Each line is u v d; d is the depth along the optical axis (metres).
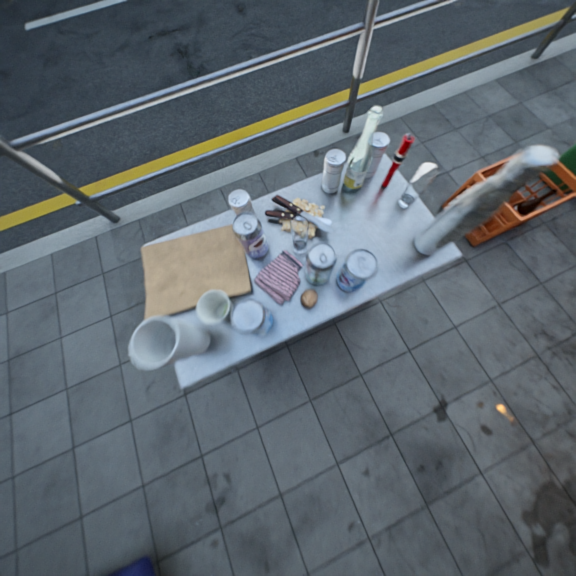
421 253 0.513
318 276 0.424
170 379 1.032
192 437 0.957
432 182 1.307
